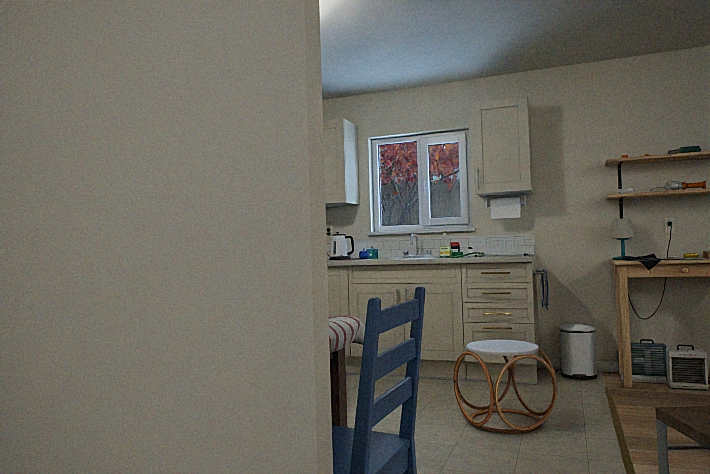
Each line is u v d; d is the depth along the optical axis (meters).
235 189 0.680
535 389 3.714
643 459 2.465
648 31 3.654
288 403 0.785
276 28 0.796
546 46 3.872
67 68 0.455
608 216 4.177
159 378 0.542
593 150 4.222
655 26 3.572
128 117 0.517
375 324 1.217
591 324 4.207
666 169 4.040
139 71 0.533
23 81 0.417
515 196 4.428
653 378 3.784
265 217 0.745
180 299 0.576
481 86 4.541
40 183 0.427
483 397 3.557
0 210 0.396
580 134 4.258
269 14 0.778
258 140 0.736
